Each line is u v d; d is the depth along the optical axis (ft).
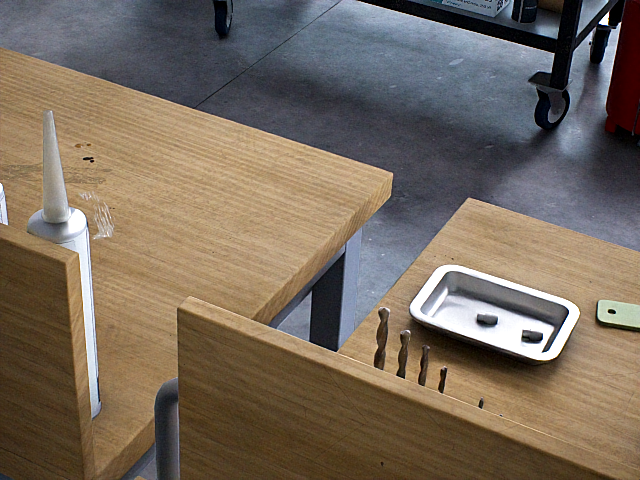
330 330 5.268
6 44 12.308
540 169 10.841
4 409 3.534
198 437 3.165
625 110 11.114
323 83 11.963
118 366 3.965
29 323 3.275
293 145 5.161
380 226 9.984
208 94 11.665
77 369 3.293
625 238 10.018
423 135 11.230
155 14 13.053
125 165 4.966
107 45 12.401
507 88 12.068
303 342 2.877
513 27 10.897
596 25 11.331
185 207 4.738
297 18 13.147
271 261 4.477
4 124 5.184
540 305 4.269
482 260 4.548
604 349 4.158
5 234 3.172
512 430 2.668
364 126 11.312
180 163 4.999
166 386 3.278
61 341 3.246
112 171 4.924
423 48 12.703
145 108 5.356
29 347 3.328
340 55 12.477
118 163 4.976
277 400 2.948
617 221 10.218
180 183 4.876
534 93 12.010
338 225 4.689
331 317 5.227
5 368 3.431
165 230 4.605
